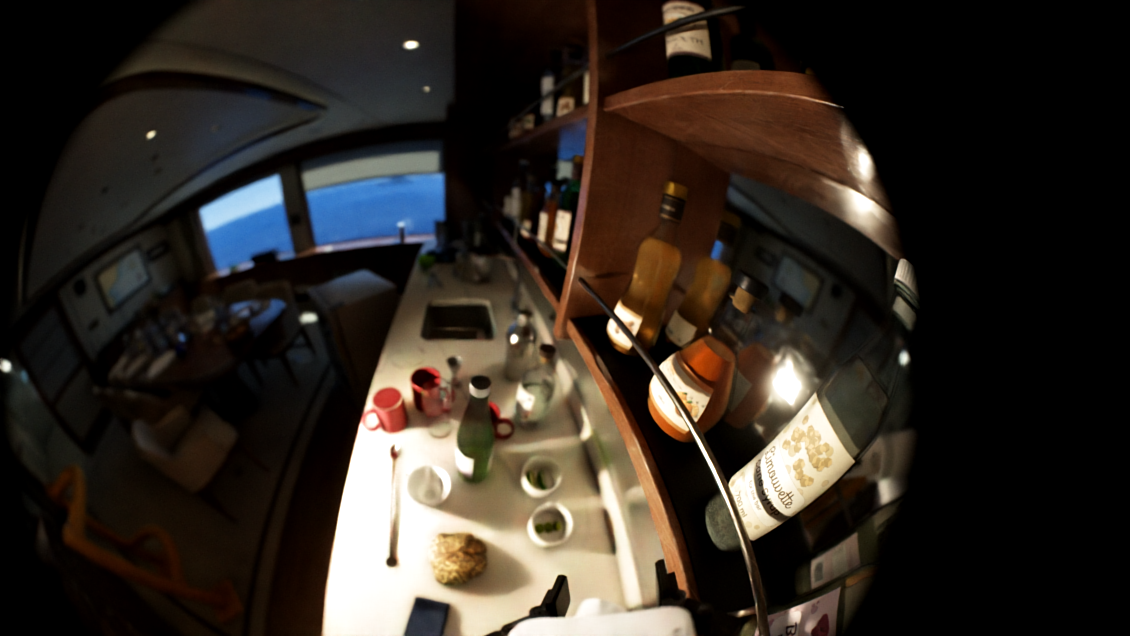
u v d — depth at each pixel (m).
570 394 0.728
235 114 0.604
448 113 1.397
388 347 0.937
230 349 1.243
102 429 1.215
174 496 1.104
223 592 0.743
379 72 0.711
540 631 0.091
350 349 1.507
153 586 0.315
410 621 0.328
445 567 0.394
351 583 0.381
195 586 0.702
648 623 0.065
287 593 0.889
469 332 1.313
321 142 2.068
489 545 0.456
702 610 0.059
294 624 0.765
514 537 0.467
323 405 1.912
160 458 0.657
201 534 0.981
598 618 0.085
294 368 2.243
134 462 1.165
